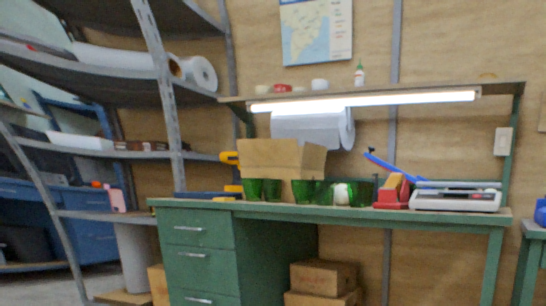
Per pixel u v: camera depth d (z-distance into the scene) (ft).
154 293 7.247
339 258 7.088
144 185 8.339
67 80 6.904
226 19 6.317
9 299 8.892
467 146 5.667
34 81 11.559
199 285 5.306
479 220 3.590
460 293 6.428
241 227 4.931
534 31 4.941
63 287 10.009
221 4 6.331
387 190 4.046
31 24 11.723
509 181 5.609
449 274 6.392
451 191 3.946
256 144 4.659
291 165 4.633
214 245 4.969
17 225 10.538
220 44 6.604
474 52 5.240
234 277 5.018
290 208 4.314
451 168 5.849
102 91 6.859
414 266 6.578
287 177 4.705
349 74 5.959
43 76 7.044
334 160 6.509
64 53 6.117
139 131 7.900
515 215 5.727
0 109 11.066
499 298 6.214
